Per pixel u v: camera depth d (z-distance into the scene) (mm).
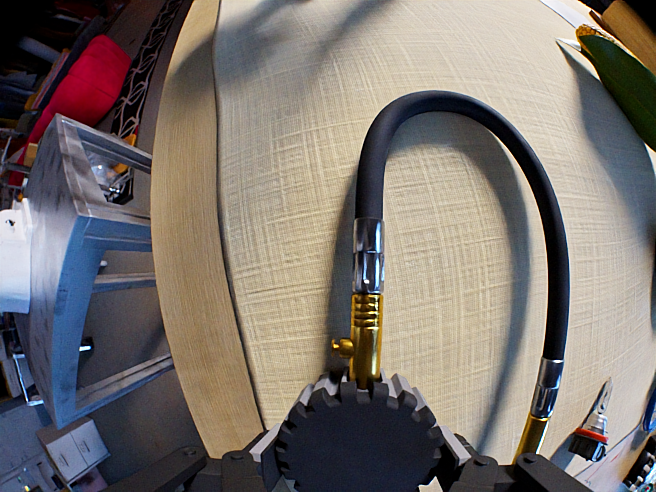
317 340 110
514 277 98
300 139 103
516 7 68
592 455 69
